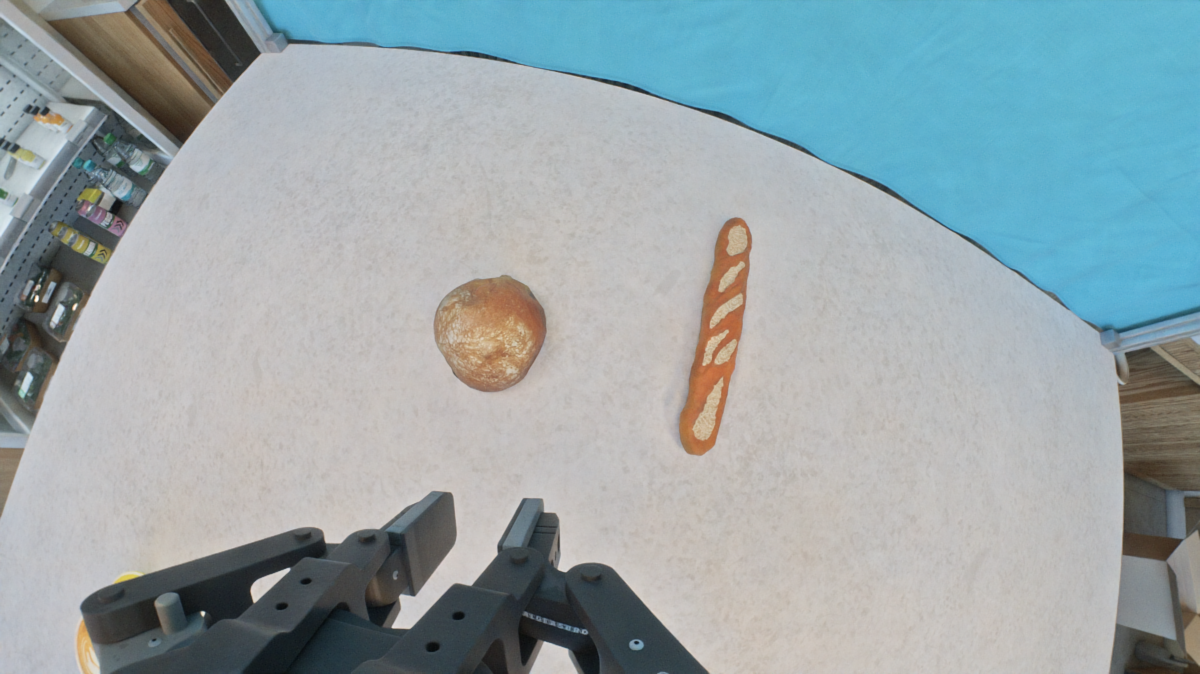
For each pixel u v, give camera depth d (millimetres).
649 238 401
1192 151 169
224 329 345
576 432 343
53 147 511
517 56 460
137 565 257
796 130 439
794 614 302
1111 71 173
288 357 343
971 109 293
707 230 408
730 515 329
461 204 400
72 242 602
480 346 300
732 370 346
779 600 306
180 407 315
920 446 354
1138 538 960
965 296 415
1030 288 434
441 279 375
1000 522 330
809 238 416
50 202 660
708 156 438
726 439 348
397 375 346
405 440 331
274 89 452
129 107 581
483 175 412
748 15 323
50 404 290
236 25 799
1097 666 265
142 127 636
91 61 676
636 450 341
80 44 600
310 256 375
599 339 368
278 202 393
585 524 321
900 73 297
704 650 291
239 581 62
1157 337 334
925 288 412
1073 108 219
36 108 456
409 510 111
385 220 391
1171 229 235
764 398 361
